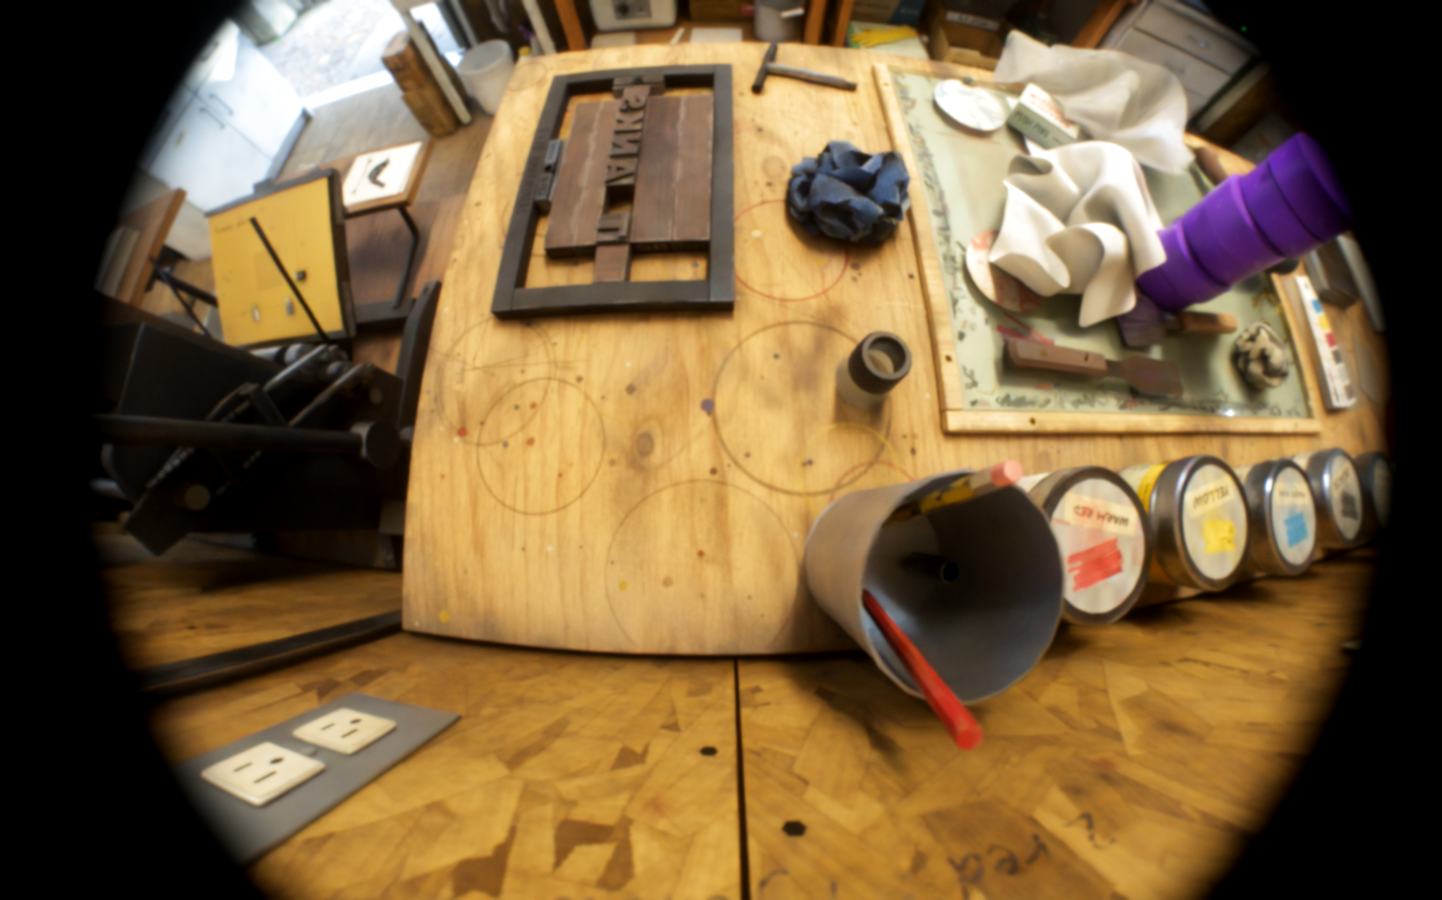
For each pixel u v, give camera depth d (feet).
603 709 0.601
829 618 0.842
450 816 0.308
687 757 0.473
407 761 0.381
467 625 0.823
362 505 1.464
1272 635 0.520
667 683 0.724
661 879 0.268
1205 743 0.318
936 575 0.711
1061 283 0.841
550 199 0.986
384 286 2.000
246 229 1.256
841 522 0.686
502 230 1.022
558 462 0.899
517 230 0.962
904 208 0.955
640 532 0.873
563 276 0.991
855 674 0.749
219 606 0.749
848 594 0.535
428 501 0.876
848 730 0.533
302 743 0.345
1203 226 0.752
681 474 0.898
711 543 0.871
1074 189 0.889
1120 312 0.911
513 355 0.948
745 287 0.988
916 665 0.459
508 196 1.046
